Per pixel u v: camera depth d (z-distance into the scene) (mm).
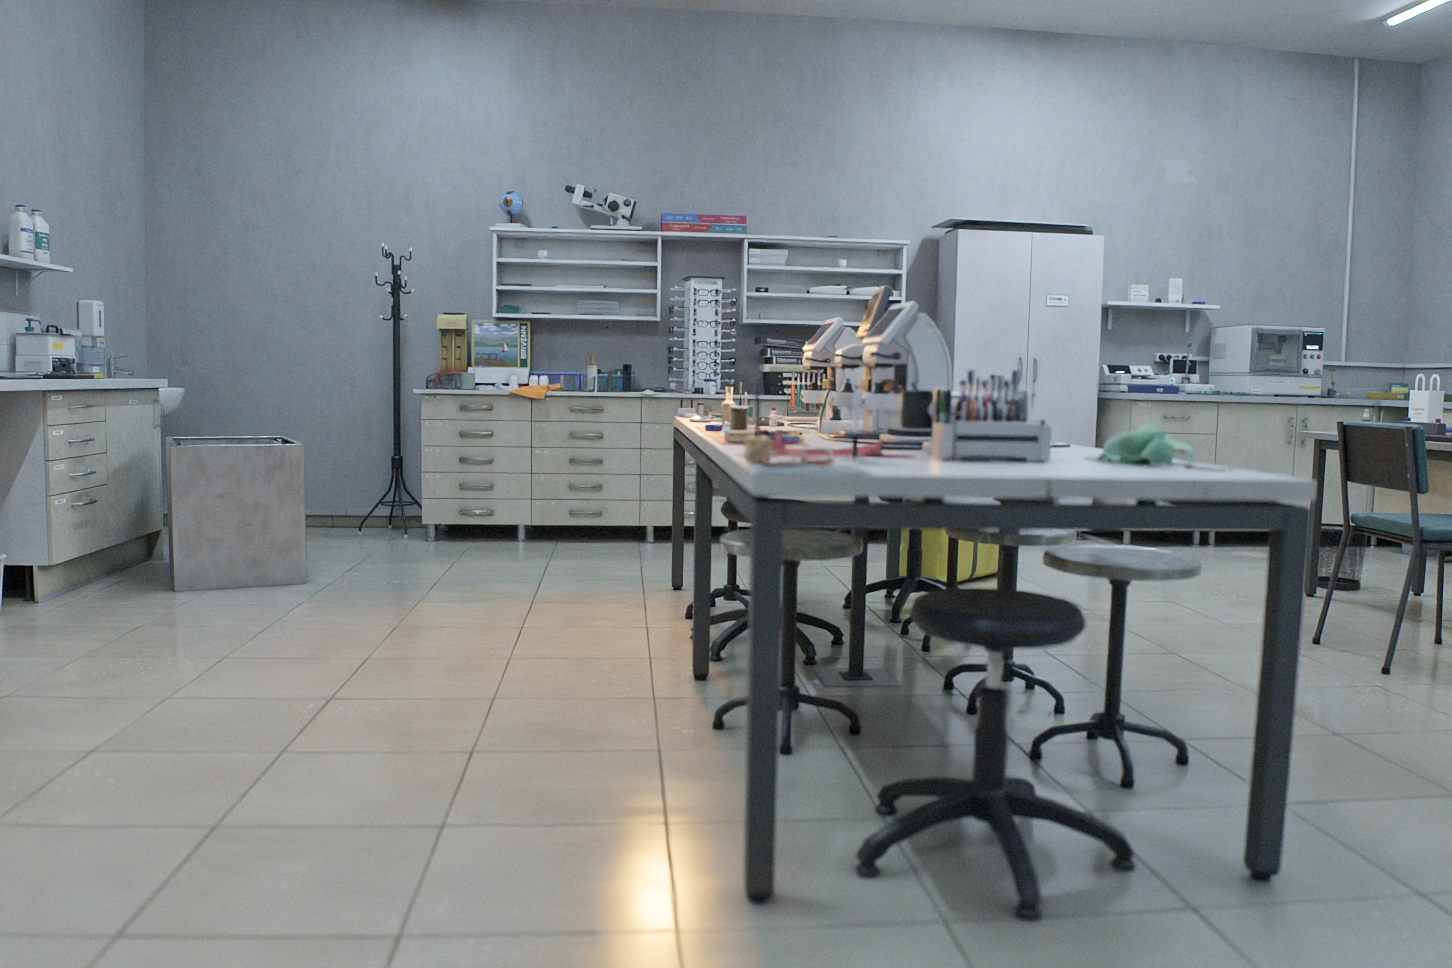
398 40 6355
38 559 4212
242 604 4314
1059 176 6831
